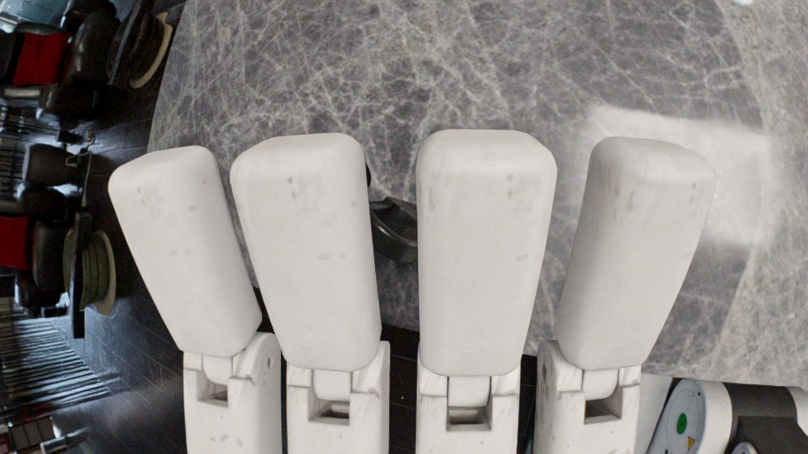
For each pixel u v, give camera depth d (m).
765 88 0.107
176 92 0.246
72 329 1.413
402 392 0.943
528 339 0.150
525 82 0.151
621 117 0.136
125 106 1.565
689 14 0.120
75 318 1.414
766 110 0.107
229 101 0.219
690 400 0.331
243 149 0.212
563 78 0.145
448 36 0.164
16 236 1.564
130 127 1.520
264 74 0.208
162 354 1.374
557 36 0.145
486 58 0.157
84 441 2.048
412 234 0.122
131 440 1.595
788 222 0.105
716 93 0.118
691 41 0.121
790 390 0.263
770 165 0.108
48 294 1.726
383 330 0.964
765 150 0.109
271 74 0.205
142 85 1.497
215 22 0.232
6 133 3.011
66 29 1.497
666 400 0.521
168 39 1.418
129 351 1.512
